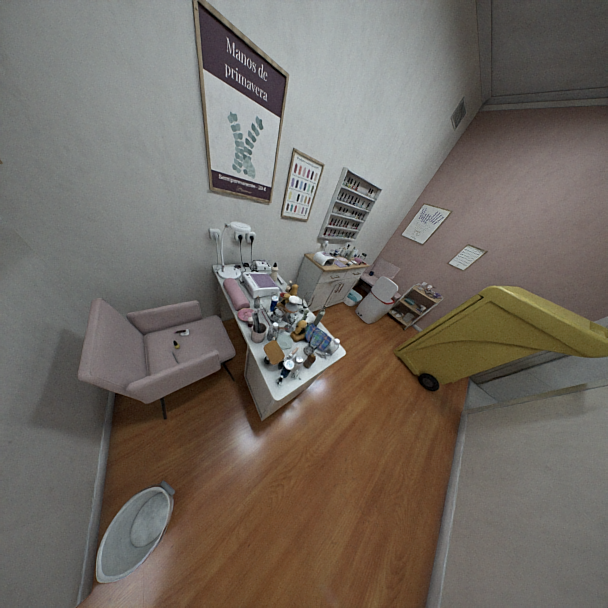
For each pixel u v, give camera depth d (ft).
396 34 3.049
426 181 7.248
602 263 4.721
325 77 2.903
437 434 4.739
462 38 3.788
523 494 2.849
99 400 2.941
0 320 1.777
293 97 2.848
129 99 2.012
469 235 6.744
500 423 4.288
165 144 2.412
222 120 2.551
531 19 3.499
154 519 2.431
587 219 4.762
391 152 4.958
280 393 2.159
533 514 2.578
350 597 2.404
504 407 4.618
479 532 2.827
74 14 1.560
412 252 8.529
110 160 2.239
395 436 4.357
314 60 2.679
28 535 1.557
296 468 3.315
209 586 2.177
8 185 1.957
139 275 3.414
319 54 2.664
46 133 1.872
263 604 2.187
